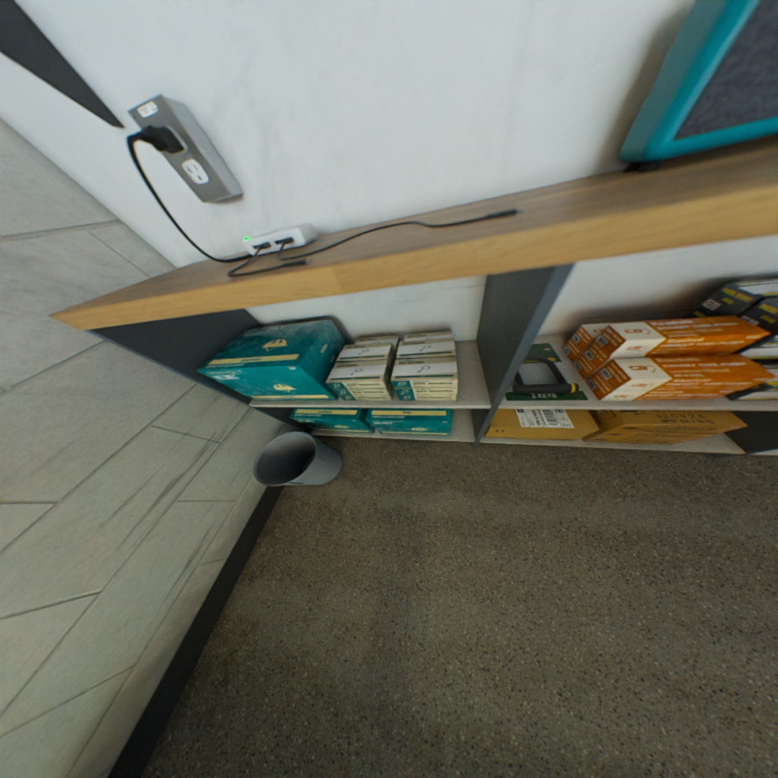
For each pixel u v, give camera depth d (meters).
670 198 0.160
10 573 0.336
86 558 0.407
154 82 0.294
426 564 0.630
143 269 0.498
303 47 0.259
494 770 0.400
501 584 0.572
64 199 0.396
